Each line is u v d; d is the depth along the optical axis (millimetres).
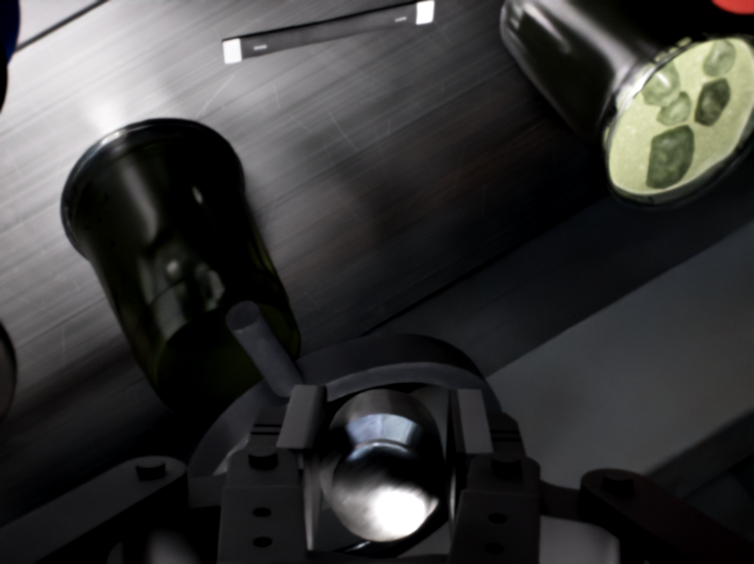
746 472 544
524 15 532
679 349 540
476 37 559
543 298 653
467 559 136
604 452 517
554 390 548
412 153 594
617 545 167
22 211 512
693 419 513
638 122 481
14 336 560
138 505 161
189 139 511
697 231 648
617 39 477
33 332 564
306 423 197
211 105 519
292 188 574
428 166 605
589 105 484
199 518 171
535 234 688
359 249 625
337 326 661
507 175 637
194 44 493
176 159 496
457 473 186
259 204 572
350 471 195
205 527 172
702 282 561
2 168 493
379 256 636
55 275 546
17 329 558
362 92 552
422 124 583
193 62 499
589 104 484
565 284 655
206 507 171
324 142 563
